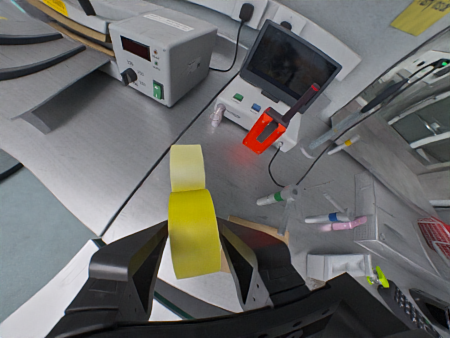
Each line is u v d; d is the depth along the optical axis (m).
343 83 0.407
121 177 0.257
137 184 0.261
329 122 0.538
